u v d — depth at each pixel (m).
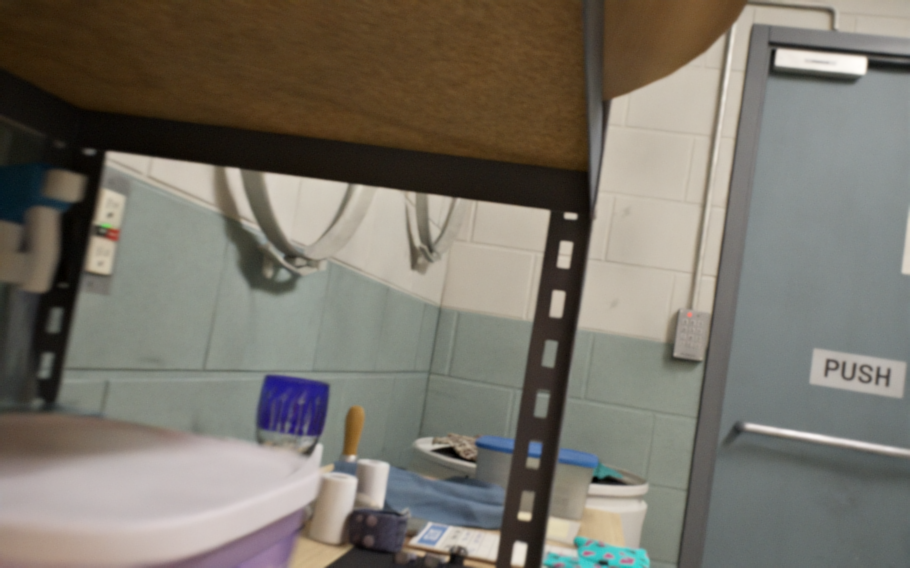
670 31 0.384
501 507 1.200
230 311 1.087
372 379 1.831
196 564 0.197
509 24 0.376
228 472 0.255
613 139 2.433
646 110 2.427
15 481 0.199
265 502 0.224
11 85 0.618
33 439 0.256
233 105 0.602
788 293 2.369
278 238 1.107
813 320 2.351
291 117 0.610
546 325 0.624
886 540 2.263
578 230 0.628
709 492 2.298
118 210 0.732
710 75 2.411
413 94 0.505
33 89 0.641
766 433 2.272
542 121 0.517
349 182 0.656
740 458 2.341
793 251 2.379
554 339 0.622
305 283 1.341
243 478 0.249
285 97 0.558
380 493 1.133
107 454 0.252
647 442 2.329
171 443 0.291
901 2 2.352
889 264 2.337
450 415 2.418
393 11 0.383
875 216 2.356
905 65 2.366
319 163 0.662
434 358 2.442
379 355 1.859
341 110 0.568
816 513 2.296
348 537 0.971
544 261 0.629
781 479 2.319
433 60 0.439
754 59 2.384
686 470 2.305
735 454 2.344
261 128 0.660
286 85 0.530
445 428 2.416
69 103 0.684
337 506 0.969
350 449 1.350
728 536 2.323
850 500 2.287
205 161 0.676
